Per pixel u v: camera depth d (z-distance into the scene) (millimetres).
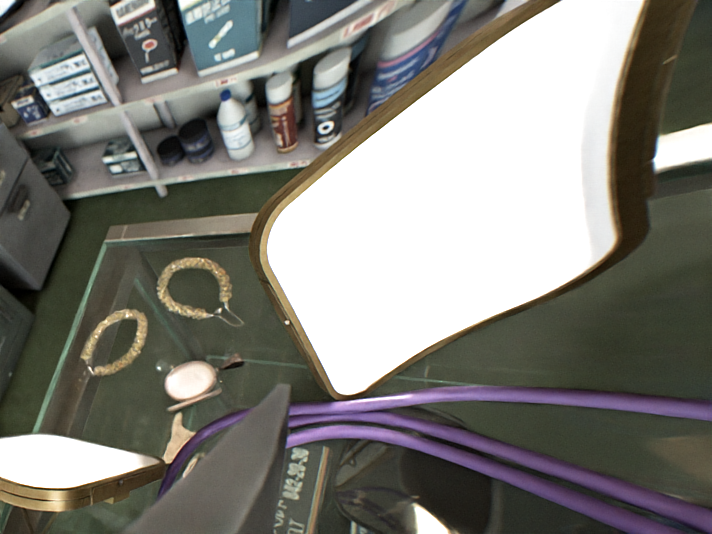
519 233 213
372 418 235
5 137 1532
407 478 390
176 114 1658
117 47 1488
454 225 205
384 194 192
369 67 1317
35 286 1778
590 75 187
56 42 1403
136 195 1772
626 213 215
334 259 201
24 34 1567
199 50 1146
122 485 227
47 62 1365
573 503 200
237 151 1403
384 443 406
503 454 210
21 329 1715
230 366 300
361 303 216
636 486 200
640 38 185
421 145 185
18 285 1832
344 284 209
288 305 206
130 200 1779
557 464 205
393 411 413
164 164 1615
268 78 1400
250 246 197
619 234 220
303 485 628
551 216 212
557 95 188
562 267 225
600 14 179
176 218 1596
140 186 1674
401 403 229
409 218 199
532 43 178
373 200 192
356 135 178
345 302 214
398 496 388
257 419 52
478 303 229
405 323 227
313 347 221
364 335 225
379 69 1092
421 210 199
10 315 1595
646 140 202
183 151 1565
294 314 209
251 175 1493
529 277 225
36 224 1706
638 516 197
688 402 206
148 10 1151
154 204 1692
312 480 625
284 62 1071
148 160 1542
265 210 189
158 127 1747
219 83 1171
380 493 394
